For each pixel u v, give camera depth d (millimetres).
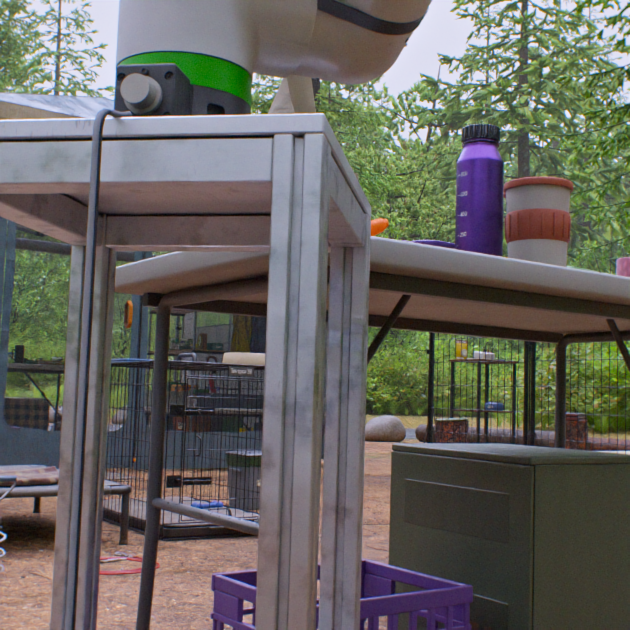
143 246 1052
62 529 1033
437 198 24934
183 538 3272
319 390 716
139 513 3600
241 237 1032
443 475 1817
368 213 1018
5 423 5558
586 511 1701
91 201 693
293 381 703
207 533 3328
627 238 13102
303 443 690
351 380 993
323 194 713
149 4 860
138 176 735
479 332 2089
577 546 1682
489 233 1415
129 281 1557
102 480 1065
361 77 992
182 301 1555
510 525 1657
